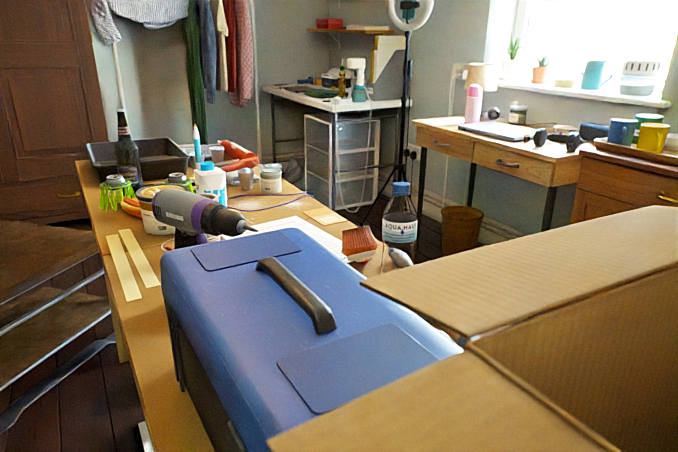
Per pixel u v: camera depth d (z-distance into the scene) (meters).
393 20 2.847
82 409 1.715
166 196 0.826
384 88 3.294
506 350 0.278
